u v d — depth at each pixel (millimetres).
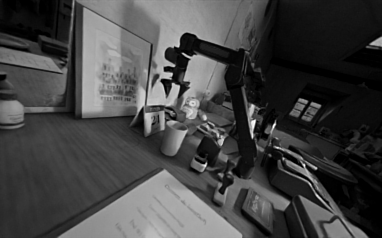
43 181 231
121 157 349
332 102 4310
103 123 467
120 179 288
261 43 2215
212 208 305
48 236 170
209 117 1060
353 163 1838
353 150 2310
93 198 235
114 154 350
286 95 4559
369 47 2529
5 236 161
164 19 601
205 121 989
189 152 497
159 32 610
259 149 838
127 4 463
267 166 639
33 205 197
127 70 532
